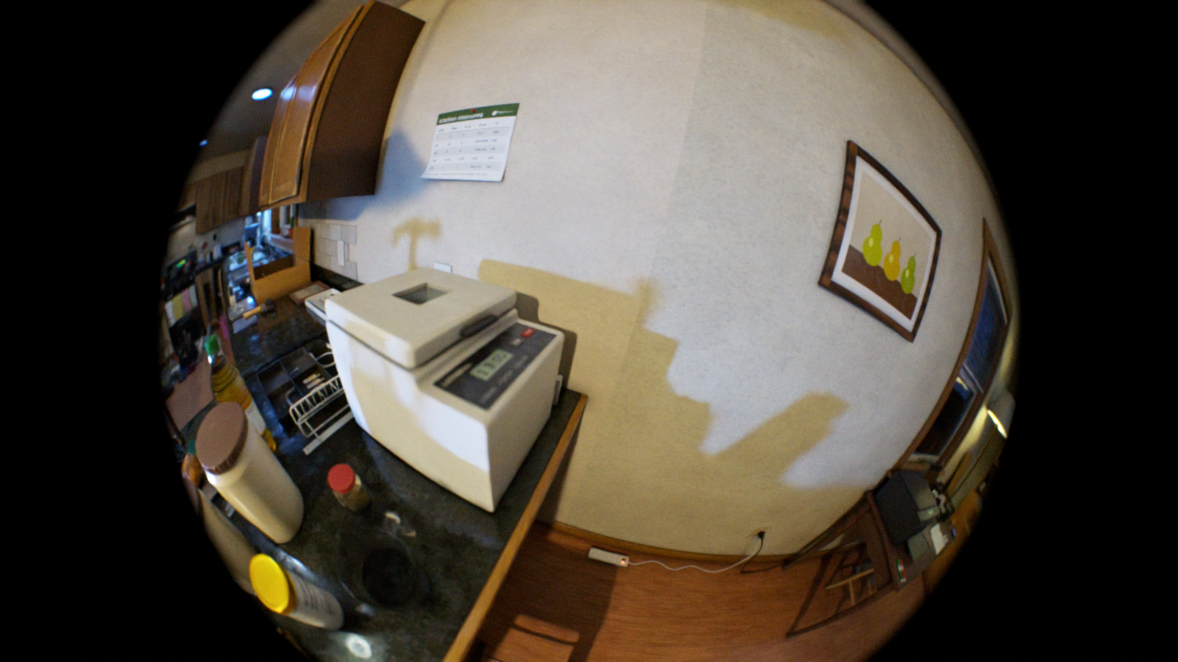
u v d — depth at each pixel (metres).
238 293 0.537
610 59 0.380
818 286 0.461
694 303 0.560
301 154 0.307
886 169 0.263
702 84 0.363
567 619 0.656
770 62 0.278
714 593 0.782
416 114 0.514
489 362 0.359
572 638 0.569
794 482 0.673
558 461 0.499
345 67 0.237
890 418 0.484
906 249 0.320
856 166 0.311
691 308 0.566
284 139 0.304
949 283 0.256
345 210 0.713
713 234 0.495
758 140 0.385
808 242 0.435
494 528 0.334
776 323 0.523
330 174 0.441
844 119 0.272
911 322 0.371
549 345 0.445
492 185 0.564
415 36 0.360
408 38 0.345
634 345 0.633
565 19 0.335
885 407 0.483
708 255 0.514
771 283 0.495
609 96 0.425
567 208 0.549
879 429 0.511
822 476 0.636
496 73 0.435
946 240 0.220
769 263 0.481
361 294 0.327
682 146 0.439
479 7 0.316
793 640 0.347
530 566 0.873
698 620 0.646
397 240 0.694
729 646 0.463
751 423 0.632
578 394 0.712
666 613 0.702
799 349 0.526
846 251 0.402
